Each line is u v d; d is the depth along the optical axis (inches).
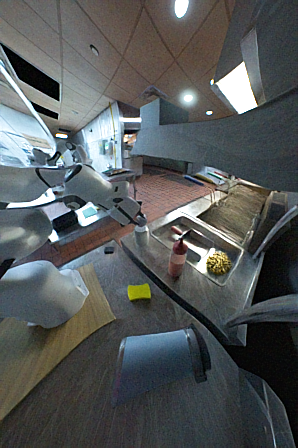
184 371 9.78
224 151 5.96
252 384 10.09
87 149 224.33
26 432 10.38
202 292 18.35
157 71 70.02
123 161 143.47
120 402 9.21
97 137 169.03
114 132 120.24
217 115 126.15
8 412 10.72
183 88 81.43
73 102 115.13
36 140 152.61
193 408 10.27
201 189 155.60
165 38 58.26
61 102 121.40
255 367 16.19
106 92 91.08
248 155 5.10
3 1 64.89
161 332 13.54
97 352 11.99
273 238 19.61
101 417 10.12
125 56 65.30
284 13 13.69
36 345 12.60
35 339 12.91
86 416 10.22
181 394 10.51
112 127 124.21
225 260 24.17
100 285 19.19
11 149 193.62
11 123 187.18
